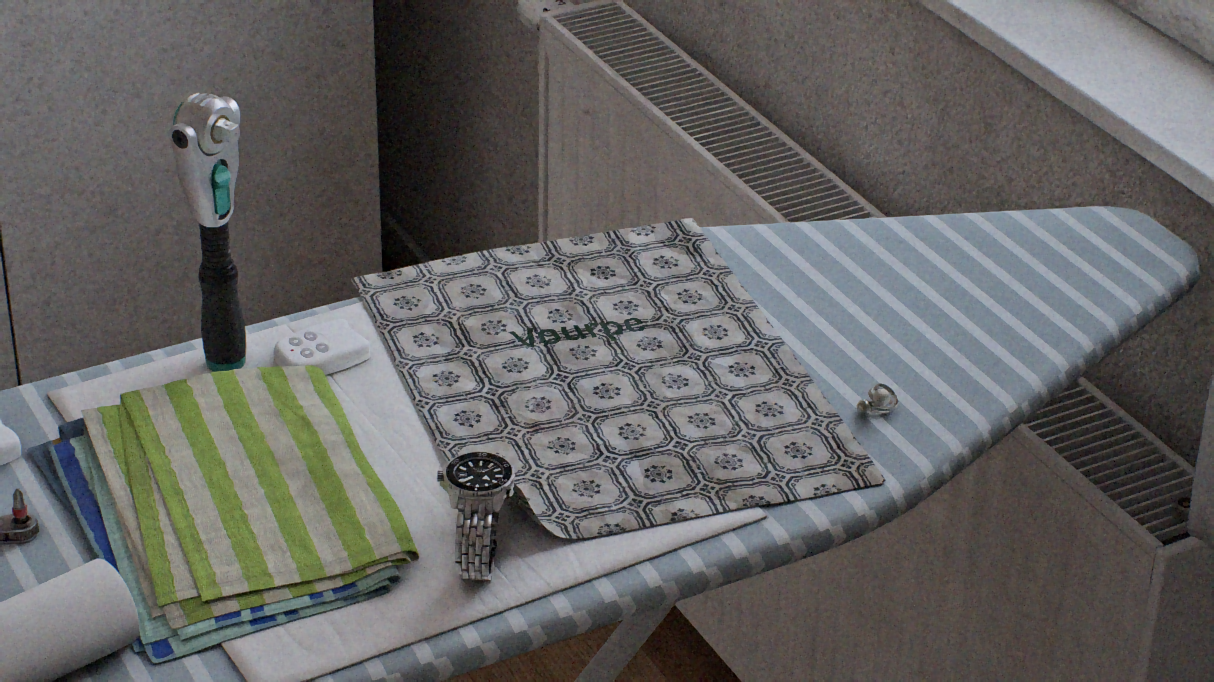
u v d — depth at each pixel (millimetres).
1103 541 1883
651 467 1570
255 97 2840
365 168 2963
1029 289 1762
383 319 1705
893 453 1594
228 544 1478
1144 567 1844
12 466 1565
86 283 2855
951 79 2134
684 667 2746
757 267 1780
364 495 1514
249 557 1468
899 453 1594
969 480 2034
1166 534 1844
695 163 2321
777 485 1559
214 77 2801
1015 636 2035
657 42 2497
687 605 2587
